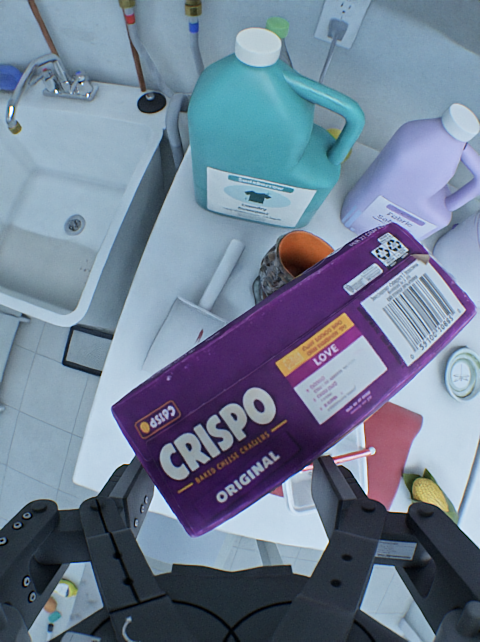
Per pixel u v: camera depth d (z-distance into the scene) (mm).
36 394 1380
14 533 70
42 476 1324
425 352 122
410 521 81
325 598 52
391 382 119
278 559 693
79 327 1429
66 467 1341
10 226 950
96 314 692
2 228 931
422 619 1183
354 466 398
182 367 125
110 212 975
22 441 1341
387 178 365
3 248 938
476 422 490
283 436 113
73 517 88
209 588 61
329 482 108
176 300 449
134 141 734
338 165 387
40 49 591
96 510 87
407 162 325
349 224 508
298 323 128
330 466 120
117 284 775
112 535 71
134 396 122
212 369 124
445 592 58
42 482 1320
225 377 122
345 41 438
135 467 119
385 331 124
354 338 124
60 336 1426
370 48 437
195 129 316
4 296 590
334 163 379
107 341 1432
